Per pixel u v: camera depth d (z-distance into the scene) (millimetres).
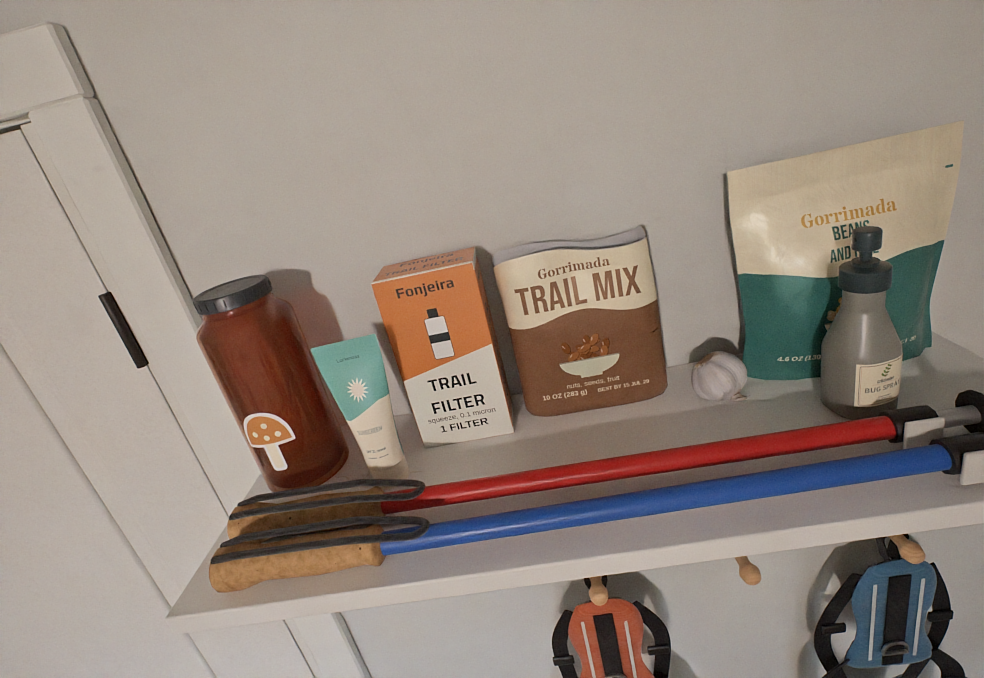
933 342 501
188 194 510
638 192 498
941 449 347
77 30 456
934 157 429
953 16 435
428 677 786
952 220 500
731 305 540
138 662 799
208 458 636
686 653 750
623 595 708
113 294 554
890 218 434
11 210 521
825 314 457
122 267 523
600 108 470
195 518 674
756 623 722
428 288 460
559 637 656
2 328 586
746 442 396
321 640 733
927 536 653
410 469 501
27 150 498
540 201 504
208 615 393
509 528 376
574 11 441
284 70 465
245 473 621
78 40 460
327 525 400
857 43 444
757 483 358
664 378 510
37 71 454
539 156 487
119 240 512
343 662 750
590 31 446
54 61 450
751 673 763
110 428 622
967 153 476
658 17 441
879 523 341
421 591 377
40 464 653
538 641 748
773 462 405
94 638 779
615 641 633
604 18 442
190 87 472
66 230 528
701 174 490
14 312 566
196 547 694
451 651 762
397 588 377
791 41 445
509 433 519
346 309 554
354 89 469
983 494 338
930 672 752
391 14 445
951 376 450
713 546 353
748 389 498
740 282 477
